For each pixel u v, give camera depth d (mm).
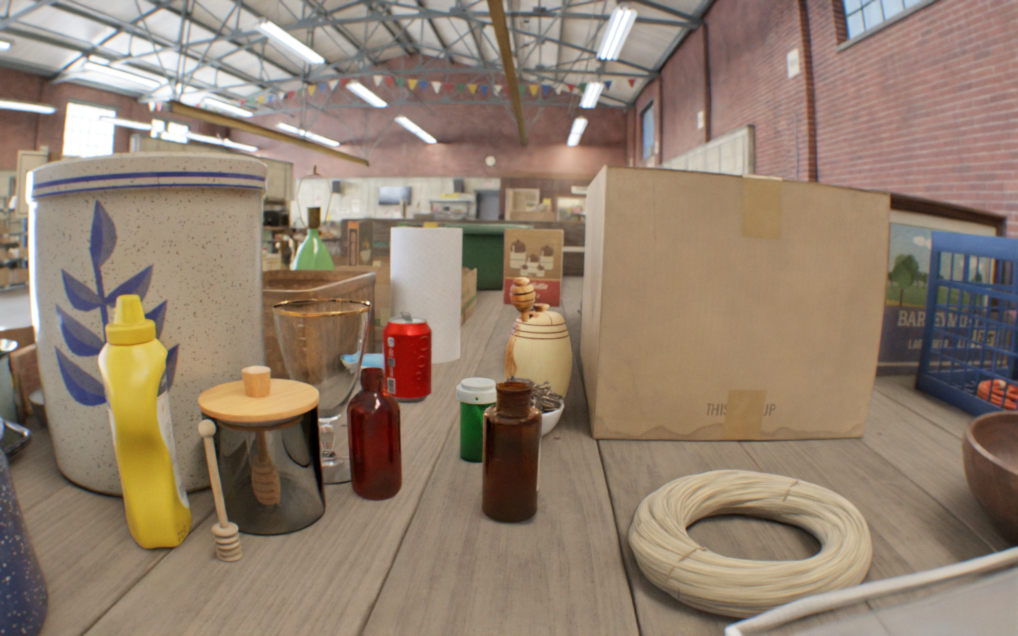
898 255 908
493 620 329
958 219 885
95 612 266
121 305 359
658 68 13594
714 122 9465
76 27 9398
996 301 892
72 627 242
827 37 4928
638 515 406
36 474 429
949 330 887
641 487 526
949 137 3129
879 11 3989
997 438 417
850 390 612
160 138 7720
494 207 21214
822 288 598
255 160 503
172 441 390
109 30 10383
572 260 2693
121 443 341
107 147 14081
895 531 391
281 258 1968
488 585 369
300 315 480
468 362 1011
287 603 328
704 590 318
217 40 10406
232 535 368
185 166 420
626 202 611
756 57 7137
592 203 856
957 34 2743
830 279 596
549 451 619
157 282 420
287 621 309
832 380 613
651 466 575
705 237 607
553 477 552
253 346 527
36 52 9330
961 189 3058
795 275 600
